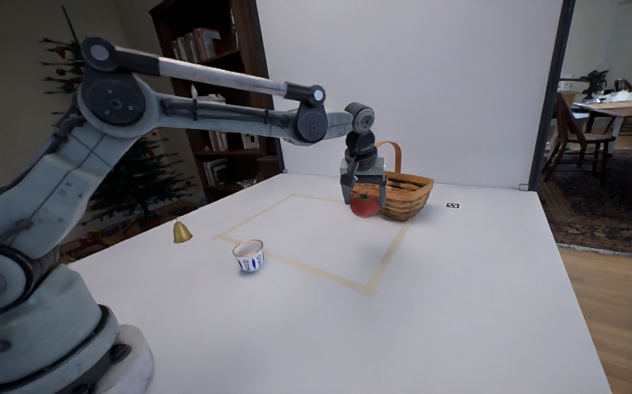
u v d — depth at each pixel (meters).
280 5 0.964
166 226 0.798
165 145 3.288
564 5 0.556
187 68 0.223
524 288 0.387
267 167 1.710
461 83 0.729
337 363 0.312
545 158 3.360
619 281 1.303
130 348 0.314
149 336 0.388
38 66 2.355
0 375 0.226
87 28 2.613
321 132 0.318
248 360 0.330
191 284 0.499
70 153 0.246
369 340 0.336
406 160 0.901
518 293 0.380
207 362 0.335
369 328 0.354
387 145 0.921
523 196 0.688
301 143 0.329
